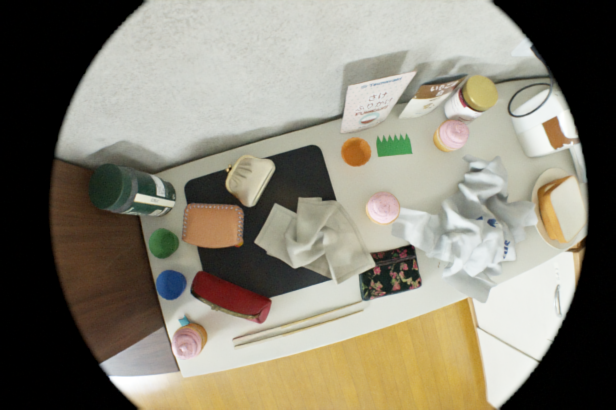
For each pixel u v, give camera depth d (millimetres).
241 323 435
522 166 466
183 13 178
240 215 441
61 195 279
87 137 284
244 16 204
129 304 365
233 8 192
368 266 431
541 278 669
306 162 461
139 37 182
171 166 477
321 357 1232
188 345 378
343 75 348
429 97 393
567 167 467
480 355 1229
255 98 343
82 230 310
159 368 424
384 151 467
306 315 437
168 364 425
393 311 438
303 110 420
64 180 290
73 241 287
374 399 1207
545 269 647
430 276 444
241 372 1221
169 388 1205
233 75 281
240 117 382
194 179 458
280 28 231
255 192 419
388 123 473
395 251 442
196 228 435
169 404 1193
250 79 299
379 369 1225
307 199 450
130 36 175
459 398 1203
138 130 320
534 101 403
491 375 1083
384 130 472
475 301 1163
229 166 450
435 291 441
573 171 467
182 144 406
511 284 869
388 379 1219
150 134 342
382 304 439
